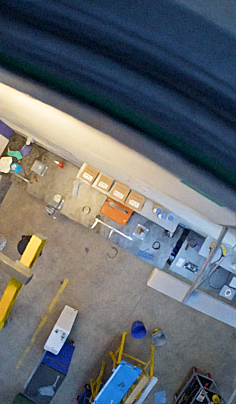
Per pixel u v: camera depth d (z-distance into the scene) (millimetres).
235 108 282
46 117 1325
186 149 260
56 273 3837
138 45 267
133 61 264
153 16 260
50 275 3835
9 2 290
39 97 255
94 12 289
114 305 3812
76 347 3766
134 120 262
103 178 2351
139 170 1382
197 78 268
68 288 3825
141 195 2369
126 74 283
